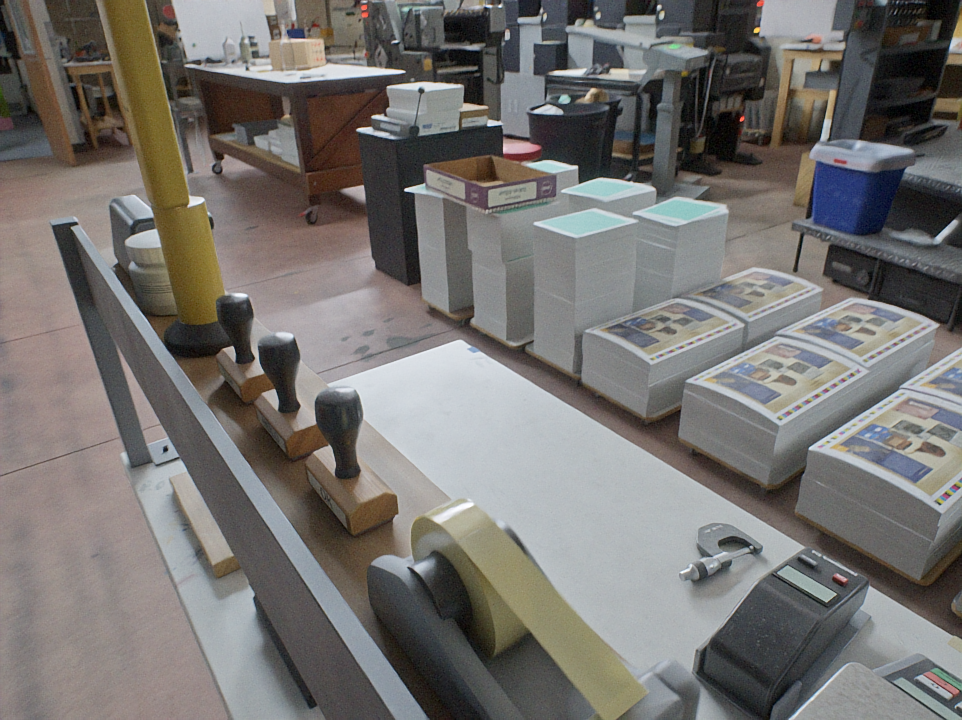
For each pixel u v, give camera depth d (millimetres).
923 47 3980
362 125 4666
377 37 6173
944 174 3334
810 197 4335
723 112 6065
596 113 4406
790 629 593
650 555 770
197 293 571
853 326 2335
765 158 6268
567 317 2480
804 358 2140
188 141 8055
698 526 811
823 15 6543
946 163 3548
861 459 1666
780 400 1931
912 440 1730
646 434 2310
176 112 6138
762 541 785
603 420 2395
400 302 3418
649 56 4412
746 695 589
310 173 4528
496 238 2651
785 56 6289
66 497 2093
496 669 273
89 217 5068
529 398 1087
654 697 224
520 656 278
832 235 3349
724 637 604
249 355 516
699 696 228
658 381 2239
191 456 482
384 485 382
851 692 483
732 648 595
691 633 674
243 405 507
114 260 821
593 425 1012
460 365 1194
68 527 1969
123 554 1863
